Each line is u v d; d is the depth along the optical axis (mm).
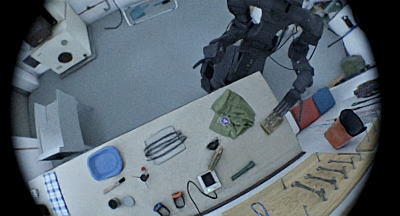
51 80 1913
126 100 1861
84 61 1927
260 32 847
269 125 887
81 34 1756
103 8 2038
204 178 830
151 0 2249
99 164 840
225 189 832
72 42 1544
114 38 2068
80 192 796
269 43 912
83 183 811
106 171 833
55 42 1375
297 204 452
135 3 2236
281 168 836
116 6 2140
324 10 1726
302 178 597
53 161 1650
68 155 1290
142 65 1969
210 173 826
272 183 725
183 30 2102
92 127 1776
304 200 448
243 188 833
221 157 872
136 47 2031
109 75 1933
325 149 728
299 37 836
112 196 803
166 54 2009
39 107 1188
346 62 1925
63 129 1116
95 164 839
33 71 1758
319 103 1378
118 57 1994
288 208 462
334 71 2038
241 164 864
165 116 918
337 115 1083
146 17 2158
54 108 1287
